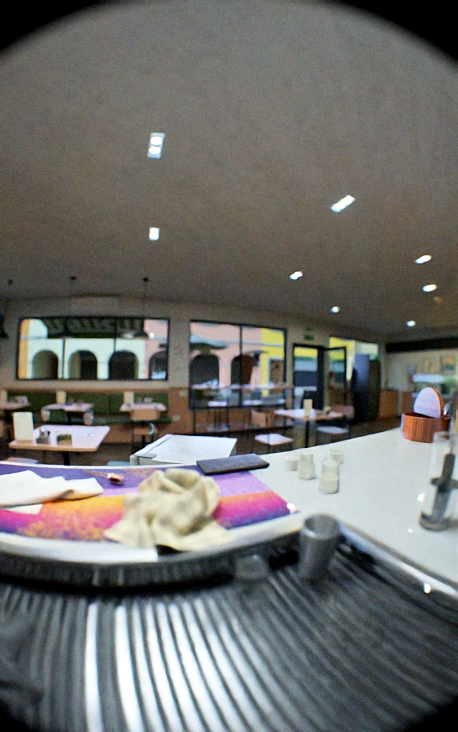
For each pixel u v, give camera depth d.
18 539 0.208
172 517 0.293
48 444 1.355
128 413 4.341
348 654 0.107
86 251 2.389
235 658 0.128
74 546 0.236
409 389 5.988
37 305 3.733
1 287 2.804
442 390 4.692
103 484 0.441
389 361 6.813
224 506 0.391
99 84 0.440
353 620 0.154
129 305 4.372
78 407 3.176
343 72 0.349
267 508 0.380
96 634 0.135
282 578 0.254
